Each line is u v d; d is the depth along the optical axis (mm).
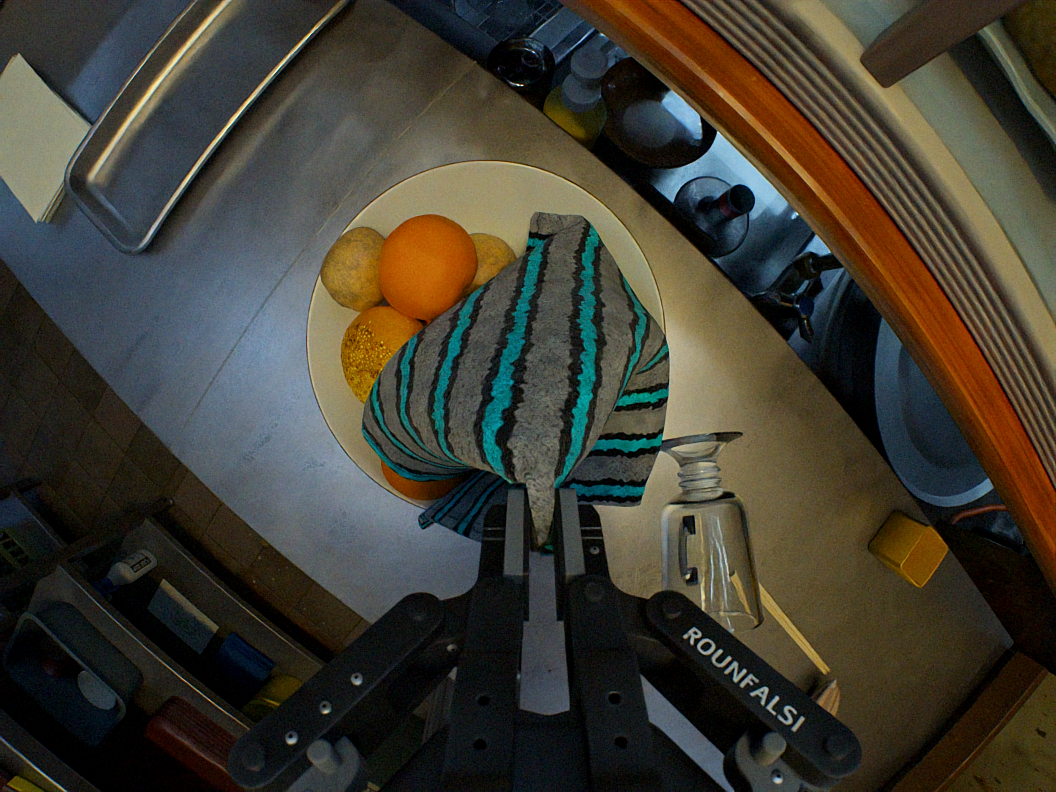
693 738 411
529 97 373
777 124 170
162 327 330
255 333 337
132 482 1270
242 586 1336
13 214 302
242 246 328
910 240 176
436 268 233
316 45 311
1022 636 507
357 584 367
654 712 402
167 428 340
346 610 1367
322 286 274
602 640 95
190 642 1183
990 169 137
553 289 232
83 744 762
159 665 838
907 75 119
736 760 75
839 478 385
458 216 303
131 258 320
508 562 117
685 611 101
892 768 452
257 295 334
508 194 291
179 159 313
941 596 417
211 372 338
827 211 178
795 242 551
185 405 339
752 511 382
